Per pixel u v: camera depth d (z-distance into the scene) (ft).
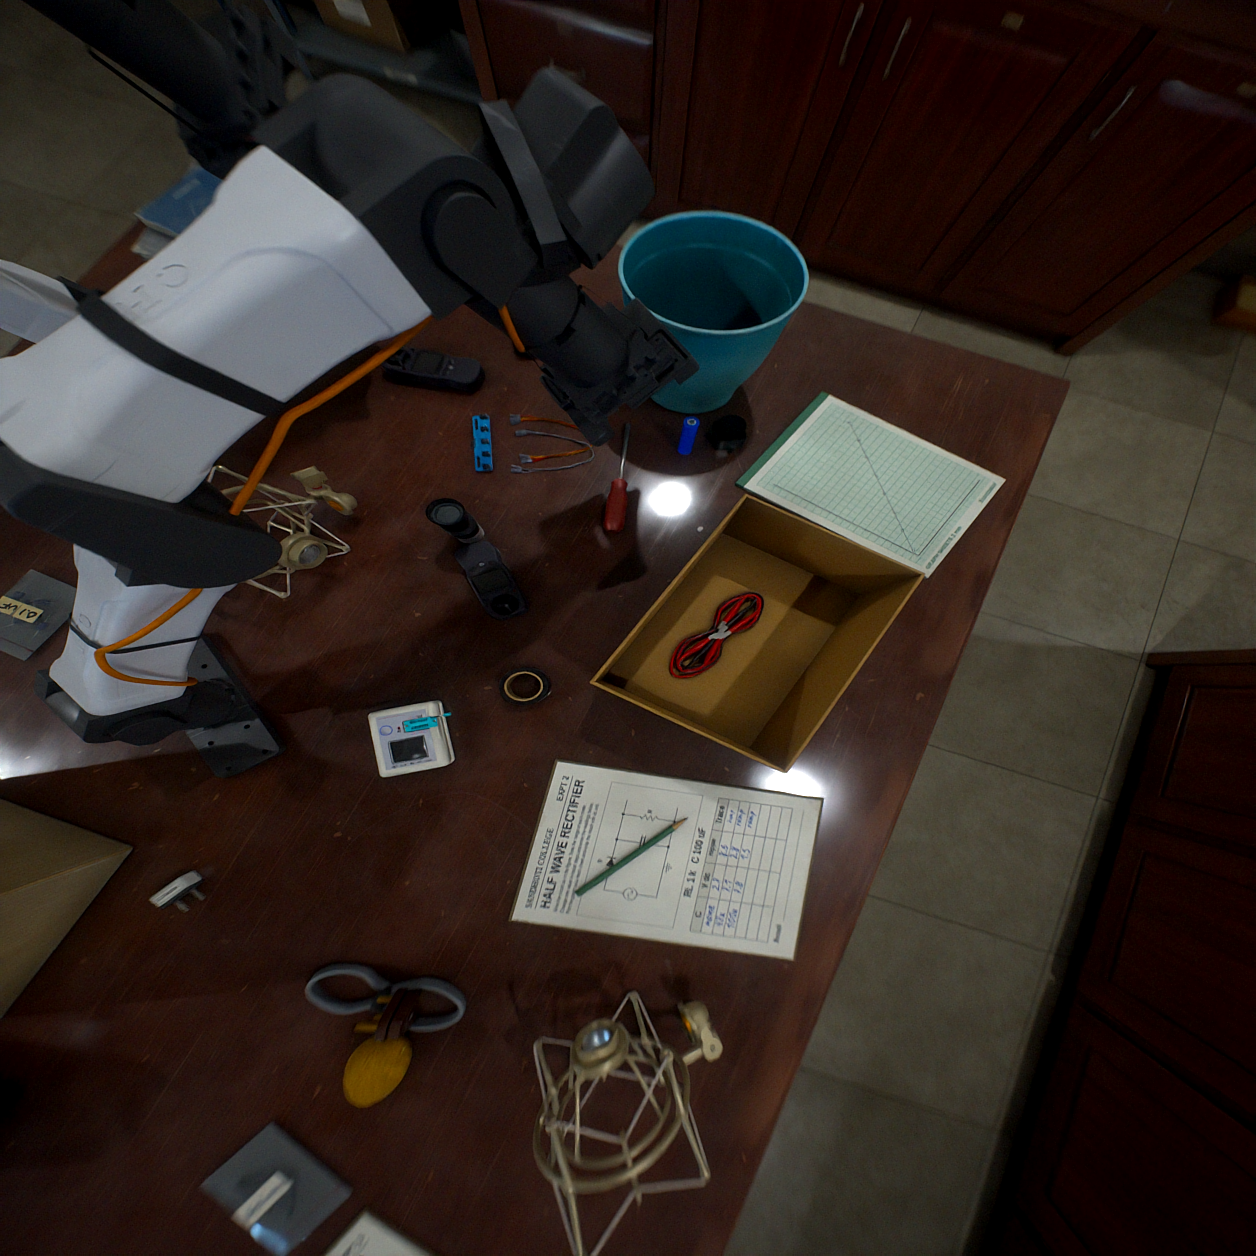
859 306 5.535
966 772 4.559
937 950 4.243
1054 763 4.616
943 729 4.628
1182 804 3.941
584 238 0.789
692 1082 1.466
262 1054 1.426
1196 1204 2.871
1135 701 4.776
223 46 1.027
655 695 1.672
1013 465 1.937
